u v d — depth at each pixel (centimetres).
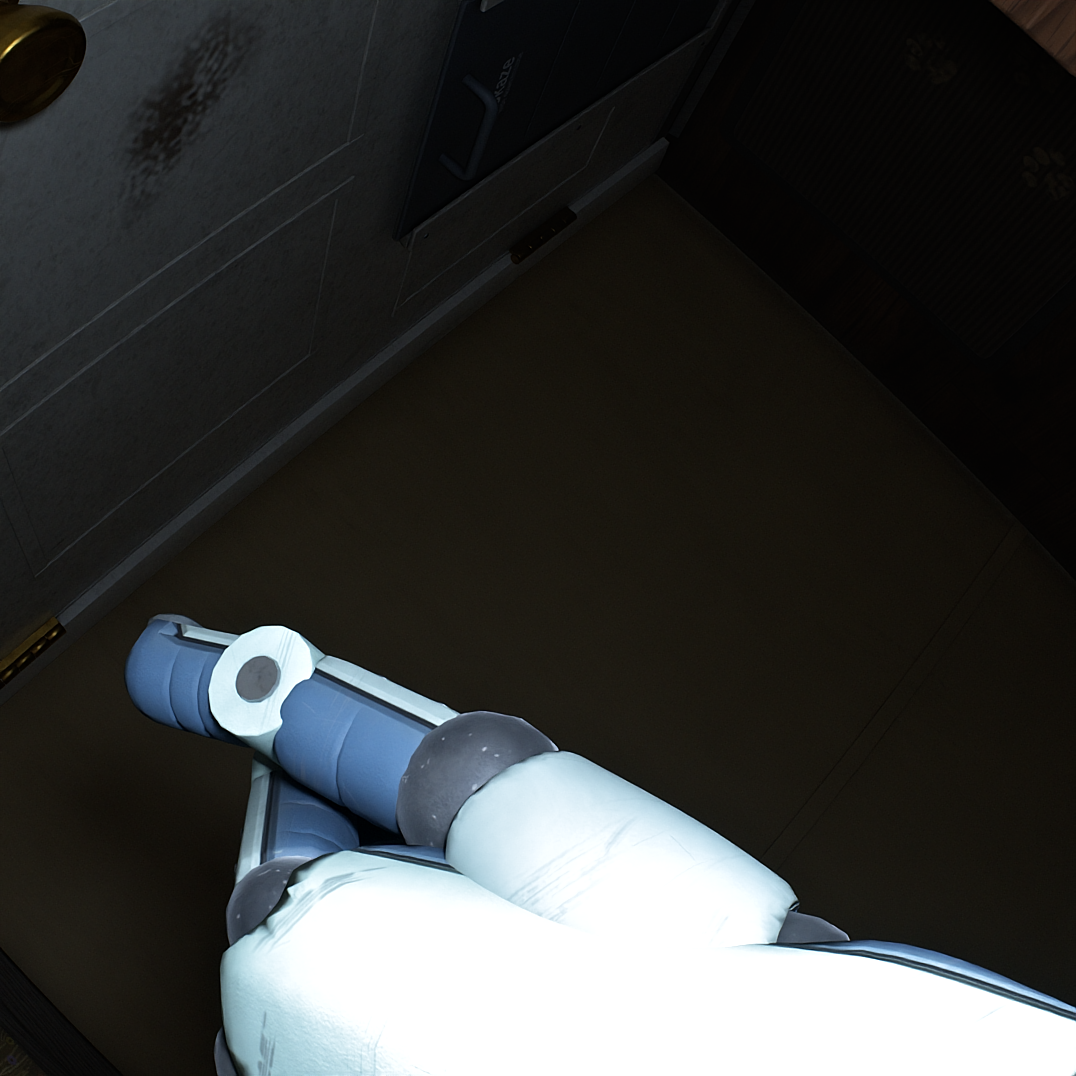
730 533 142.6
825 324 157.1
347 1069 10.0
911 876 131.1
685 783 129.7
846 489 148.8
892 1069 7.9
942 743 138.5
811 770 133.5
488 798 11.4
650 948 9.7
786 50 130.2
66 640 116.2
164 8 55.5
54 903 110.0
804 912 126.8
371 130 86.2
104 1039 105.8
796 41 128.3
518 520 137.1
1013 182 119.8
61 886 110.8
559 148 124.4
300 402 123.9
